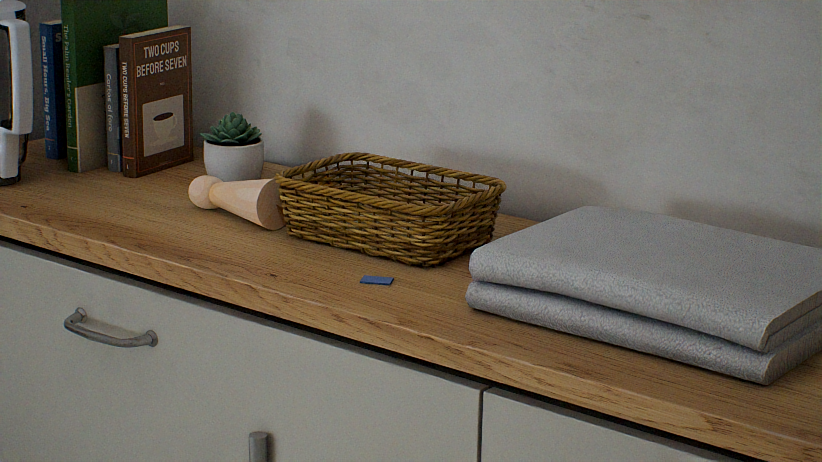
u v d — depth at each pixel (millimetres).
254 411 1831
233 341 1827
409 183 2005
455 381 1639
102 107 2246
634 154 1952
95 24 2206
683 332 1552
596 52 1953
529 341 1615
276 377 1796
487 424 1620
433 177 2153
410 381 1672
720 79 1858
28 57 2067
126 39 2155
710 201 1901
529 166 2052
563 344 1608
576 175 2010
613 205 1986
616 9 1923
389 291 1759
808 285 1590
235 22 2318
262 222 1962
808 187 1819
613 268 1613
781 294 1555
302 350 1761
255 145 2137
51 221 1997
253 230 1976
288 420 1799
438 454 1670
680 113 1900
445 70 2102
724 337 1515
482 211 1883
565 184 2024
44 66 2271
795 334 1550
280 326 1788
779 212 1848
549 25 1987
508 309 1661
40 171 2236
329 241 1912
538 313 1638
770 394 1490
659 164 1933
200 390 1880
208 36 2358
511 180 2074
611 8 1927
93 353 1990
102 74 2234
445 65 2100
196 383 1882
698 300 1530
